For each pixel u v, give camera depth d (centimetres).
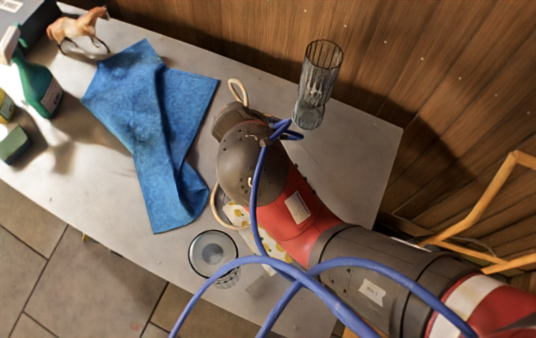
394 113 101.6
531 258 87.0
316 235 46.0
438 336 23.6
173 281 75.0
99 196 82.0
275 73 111.4
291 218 45.4
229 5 92.6
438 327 23.9
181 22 108.0
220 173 44.4
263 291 74.1
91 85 93.9
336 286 37.7
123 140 85.4
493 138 88.9
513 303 20.6
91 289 158.4
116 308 155.6
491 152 94.5
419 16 70.1
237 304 73.5
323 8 80.8
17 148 82.7
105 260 164.3
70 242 166.9
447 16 66.1
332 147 88.4
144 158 83.2
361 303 33.0
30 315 151.2
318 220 46.8
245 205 44.9
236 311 72.9
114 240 78.1
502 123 82.4
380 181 85.2
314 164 86.6
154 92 90.9
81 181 83.3
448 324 23.2
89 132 88.6
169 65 97.2
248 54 108.9
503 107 78.6
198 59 98.1
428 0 65.6
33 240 166.2
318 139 89.2
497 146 91.1
